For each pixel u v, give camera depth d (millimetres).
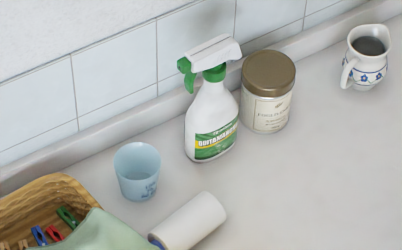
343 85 1597
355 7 1695
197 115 1487
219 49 1401
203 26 1512
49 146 1510
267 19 1586
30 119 1448
